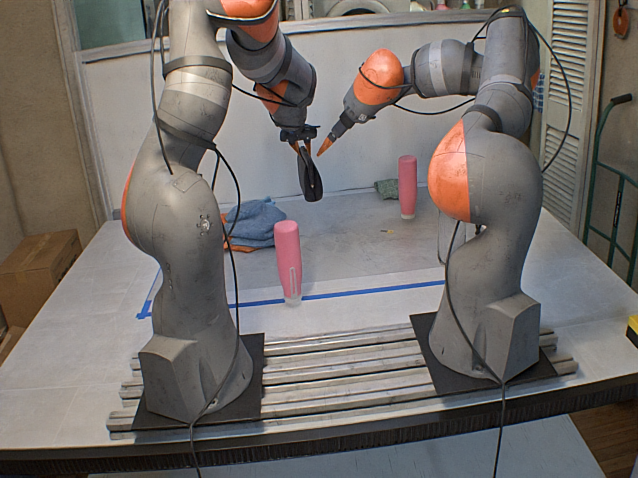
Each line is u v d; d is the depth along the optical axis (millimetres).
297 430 1030
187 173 927
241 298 1499
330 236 1822
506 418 1036
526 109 1054
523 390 1064
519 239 955
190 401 982
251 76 1157
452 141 991
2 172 2343
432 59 1274
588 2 2096
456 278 1046
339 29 1972
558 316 1286
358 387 1065
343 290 1495
